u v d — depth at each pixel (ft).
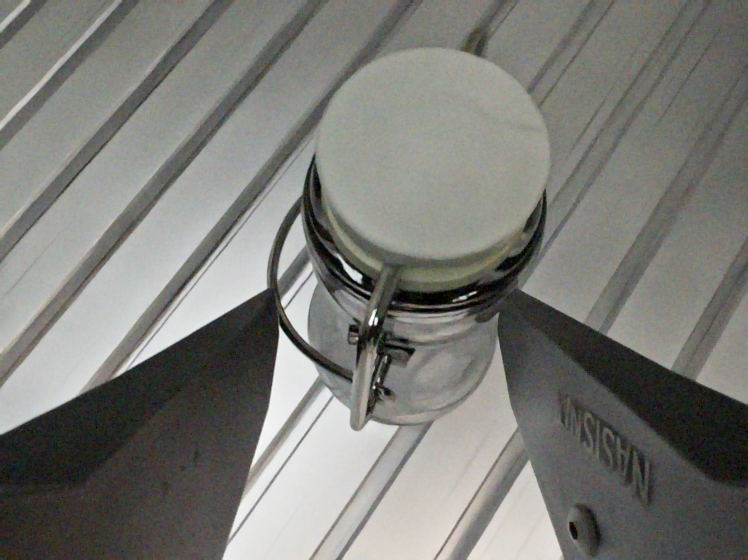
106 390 0.208
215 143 0.861
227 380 0.250
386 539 0.718
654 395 0.194
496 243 0.175
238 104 0.921
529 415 0.278
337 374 0.323
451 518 0.722
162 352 0.241
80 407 0.196
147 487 0.189
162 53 0.904
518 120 0.184
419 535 0.718
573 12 0.902
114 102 0.883
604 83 0.870
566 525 0.245
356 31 0.904
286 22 0.914
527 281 0.796
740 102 0.891
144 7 0.925
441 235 0.173
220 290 0.804
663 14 0.897
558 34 0.893
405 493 0.731
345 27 0.906
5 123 0.883
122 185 0.848
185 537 0.219
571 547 0.242
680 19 0.940
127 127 0.872
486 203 0.176
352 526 0.760
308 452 0.747
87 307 0.803
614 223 0.814
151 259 0.818
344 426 0.754
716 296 0.824
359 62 0.919
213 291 0.804
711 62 0.874
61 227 0.834
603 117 0.856
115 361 0.803
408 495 0.731
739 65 0.872
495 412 0.753
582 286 0.792
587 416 0.214
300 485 0.737
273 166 0.871
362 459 0.743
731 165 0.831
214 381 0.237
